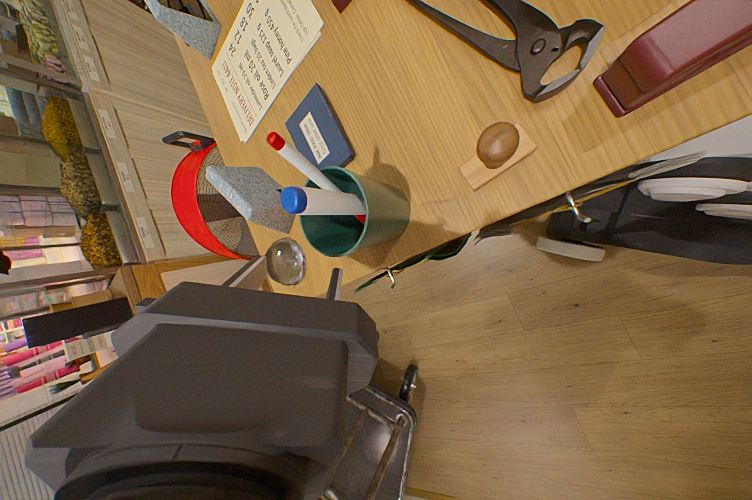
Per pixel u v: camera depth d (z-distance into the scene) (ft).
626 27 0.454
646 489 2.825
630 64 0.385
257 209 0.829
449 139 0.650
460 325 3.711
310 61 0.856
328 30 0.797
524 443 3.476
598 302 2.795
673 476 2.683
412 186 0.726
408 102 0.693
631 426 2.809
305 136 0.861
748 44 0.378
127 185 3.468
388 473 3.731
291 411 0.224
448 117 0.643
